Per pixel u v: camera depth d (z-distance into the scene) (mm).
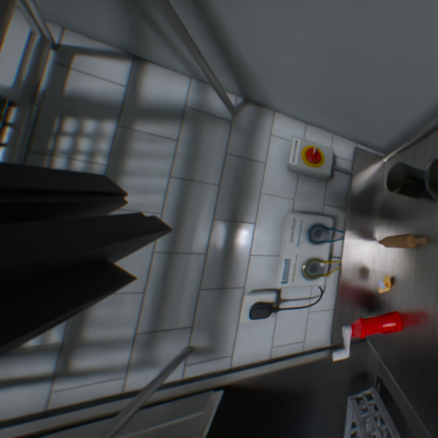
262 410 451
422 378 381
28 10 262
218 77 417
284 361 500
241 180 479
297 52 334
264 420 453
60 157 336
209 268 443
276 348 515
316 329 574
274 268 515
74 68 346
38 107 326
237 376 436
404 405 419
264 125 508
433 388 353
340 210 622
